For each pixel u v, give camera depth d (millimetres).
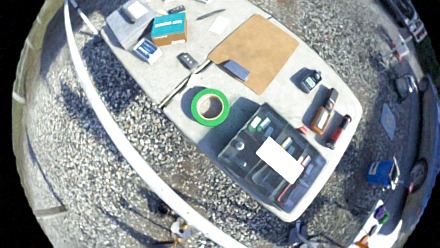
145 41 509
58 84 1176
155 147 1183
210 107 511
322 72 574
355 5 1915
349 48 1577
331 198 1204
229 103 518
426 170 730
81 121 1152
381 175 1018
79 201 981
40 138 1009
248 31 574
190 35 556
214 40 558
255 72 542
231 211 1140
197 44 550
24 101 879
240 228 1112
